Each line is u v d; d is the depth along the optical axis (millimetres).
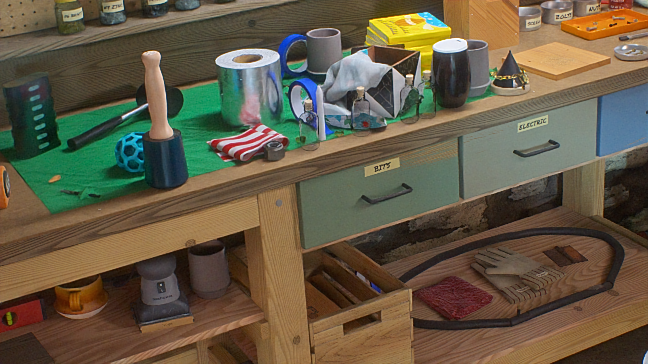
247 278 2729
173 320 2294
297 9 2756
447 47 2345
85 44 2517
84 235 2007
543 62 2598
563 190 3409
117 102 2578
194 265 2359
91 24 2481
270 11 2721
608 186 3597
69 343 2267
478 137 2418
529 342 2745
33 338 2258
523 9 2938
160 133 2072
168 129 2081
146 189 2107
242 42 2711
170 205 2074
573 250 3145
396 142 2285
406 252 3261
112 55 2558
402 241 3257
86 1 2483
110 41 2544
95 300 2339
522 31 2883
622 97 2594
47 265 2034
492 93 2464
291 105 2374
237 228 2210
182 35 2627
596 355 3101
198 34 2646
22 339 2257
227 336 2865
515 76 2437
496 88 2452
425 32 2538
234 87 2319
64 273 2056
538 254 3144
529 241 3219
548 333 2768
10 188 2154
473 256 3158
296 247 2296
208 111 2478
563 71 2530
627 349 3119
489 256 3082
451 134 2350
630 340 3159
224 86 2334
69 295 2287
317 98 2235
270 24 2732
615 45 2725
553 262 3095
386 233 3223
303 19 2773
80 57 2522
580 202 3350
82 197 2075
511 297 2911
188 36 2635
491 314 2864
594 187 3352
